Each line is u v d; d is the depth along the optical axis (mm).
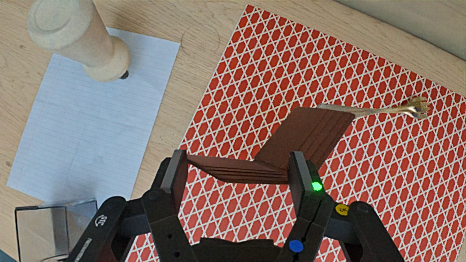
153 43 418
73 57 275
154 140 394
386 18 412
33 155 394
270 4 425
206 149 388
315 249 98
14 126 404
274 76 403
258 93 400
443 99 392
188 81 408
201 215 373
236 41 414
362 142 384
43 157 393
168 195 136
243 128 392
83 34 247
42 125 401
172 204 141
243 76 405
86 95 407
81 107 404
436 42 405
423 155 379
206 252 104
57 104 406
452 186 370
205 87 406
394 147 382
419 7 359
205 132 392
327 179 377
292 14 422
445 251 355
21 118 405
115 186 383
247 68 406
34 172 389
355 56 406
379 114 390
